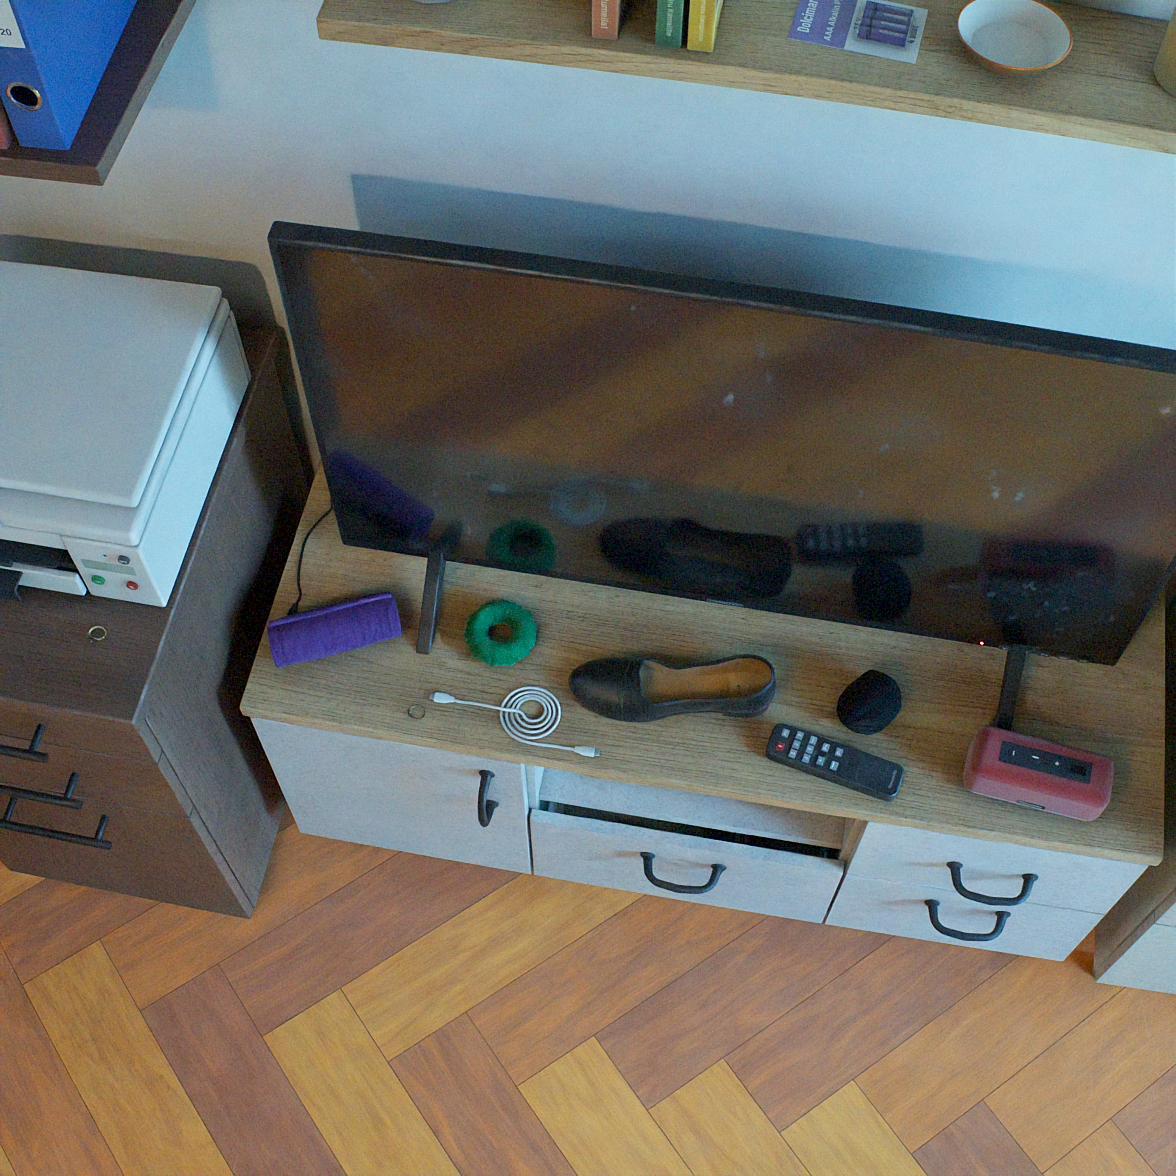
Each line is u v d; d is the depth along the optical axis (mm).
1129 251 1571
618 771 1869
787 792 1855
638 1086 2187
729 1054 2210
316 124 1629
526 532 1848
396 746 1925
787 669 1938
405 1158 2134
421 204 1709
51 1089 2175
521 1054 2210
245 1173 2121
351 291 1519
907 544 1724
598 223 1686
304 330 1587
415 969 2273
